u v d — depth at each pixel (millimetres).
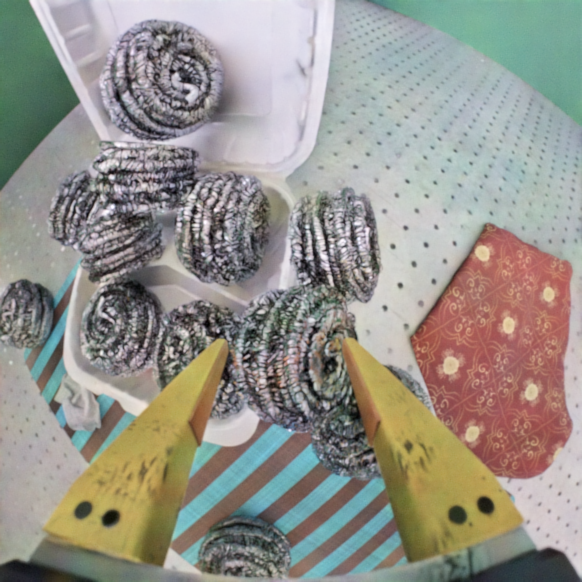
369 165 231
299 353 102
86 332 145
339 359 128
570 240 216
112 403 187
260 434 184
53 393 187
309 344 120
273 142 178
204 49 103
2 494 159
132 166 110
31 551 145
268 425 185
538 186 231
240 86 145
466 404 183
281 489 173
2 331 152
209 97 124
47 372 192
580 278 207
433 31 311
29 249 225
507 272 192
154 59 86
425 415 67
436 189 226
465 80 274
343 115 247
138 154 115
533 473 145
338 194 142
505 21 230
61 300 208
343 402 135
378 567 150
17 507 157
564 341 173
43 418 183
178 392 80
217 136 182
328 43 93
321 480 174
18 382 191
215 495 171
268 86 143
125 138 173
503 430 170
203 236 133
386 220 219
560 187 235
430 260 211
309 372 107
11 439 175
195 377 90
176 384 84
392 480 53
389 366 143
